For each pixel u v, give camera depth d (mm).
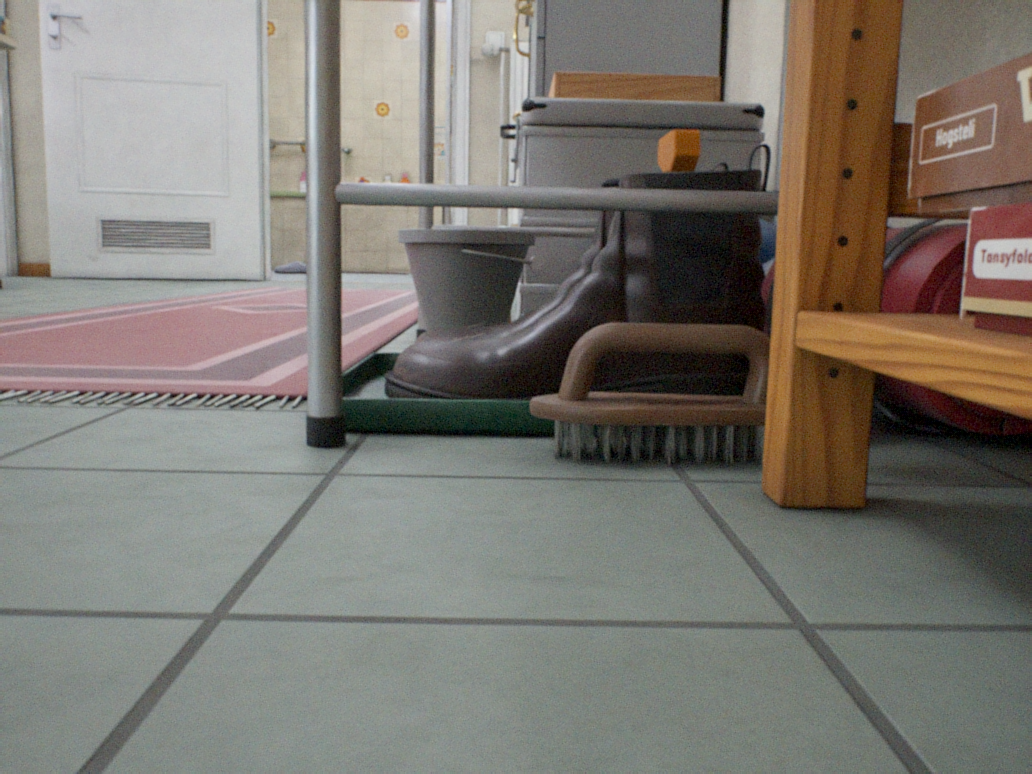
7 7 3771
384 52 6962
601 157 1327
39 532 383
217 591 321
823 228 426
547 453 563
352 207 6408
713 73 1865
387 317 1702
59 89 3580
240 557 358
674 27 1851
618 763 217
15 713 233
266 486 468
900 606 321
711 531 407
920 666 273
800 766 217
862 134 420
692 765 217
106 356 983
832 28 413
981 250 322
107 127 3645
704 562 364
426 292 948
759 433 543
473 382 645
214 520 407
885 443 618
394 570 347
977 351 264
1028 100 293
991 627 303
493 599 320
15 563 345
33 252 3920
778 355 452
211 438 586
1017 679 265
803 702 249
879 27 413
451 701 246
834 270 429
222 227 3815
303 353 1055
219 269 3836
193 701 242
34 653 268
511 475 504
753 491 480
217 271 3835
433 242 912
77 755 214
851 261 428
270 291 2758
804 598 327
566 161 1327
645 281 656
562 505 445
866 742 228
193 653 271
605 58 1859
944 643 290
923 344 298
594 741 227
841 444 441
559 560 363
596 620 303
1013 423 599
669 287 652
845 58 415
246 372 876
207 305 1966
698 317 652
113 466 504
